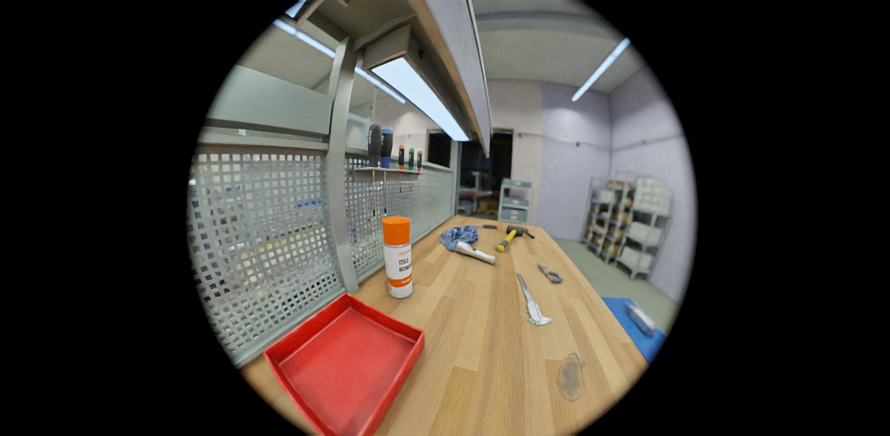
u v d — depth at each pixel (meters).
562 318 0.261
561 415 0.083
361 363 0.168
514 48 1.785
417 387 0.149
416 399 0.131
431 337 0.247
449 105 0.457
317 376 0.124
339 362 0.159
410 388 0.146
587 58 1.379
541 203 3.267
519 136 3.119
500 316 0.300
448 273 0.478
